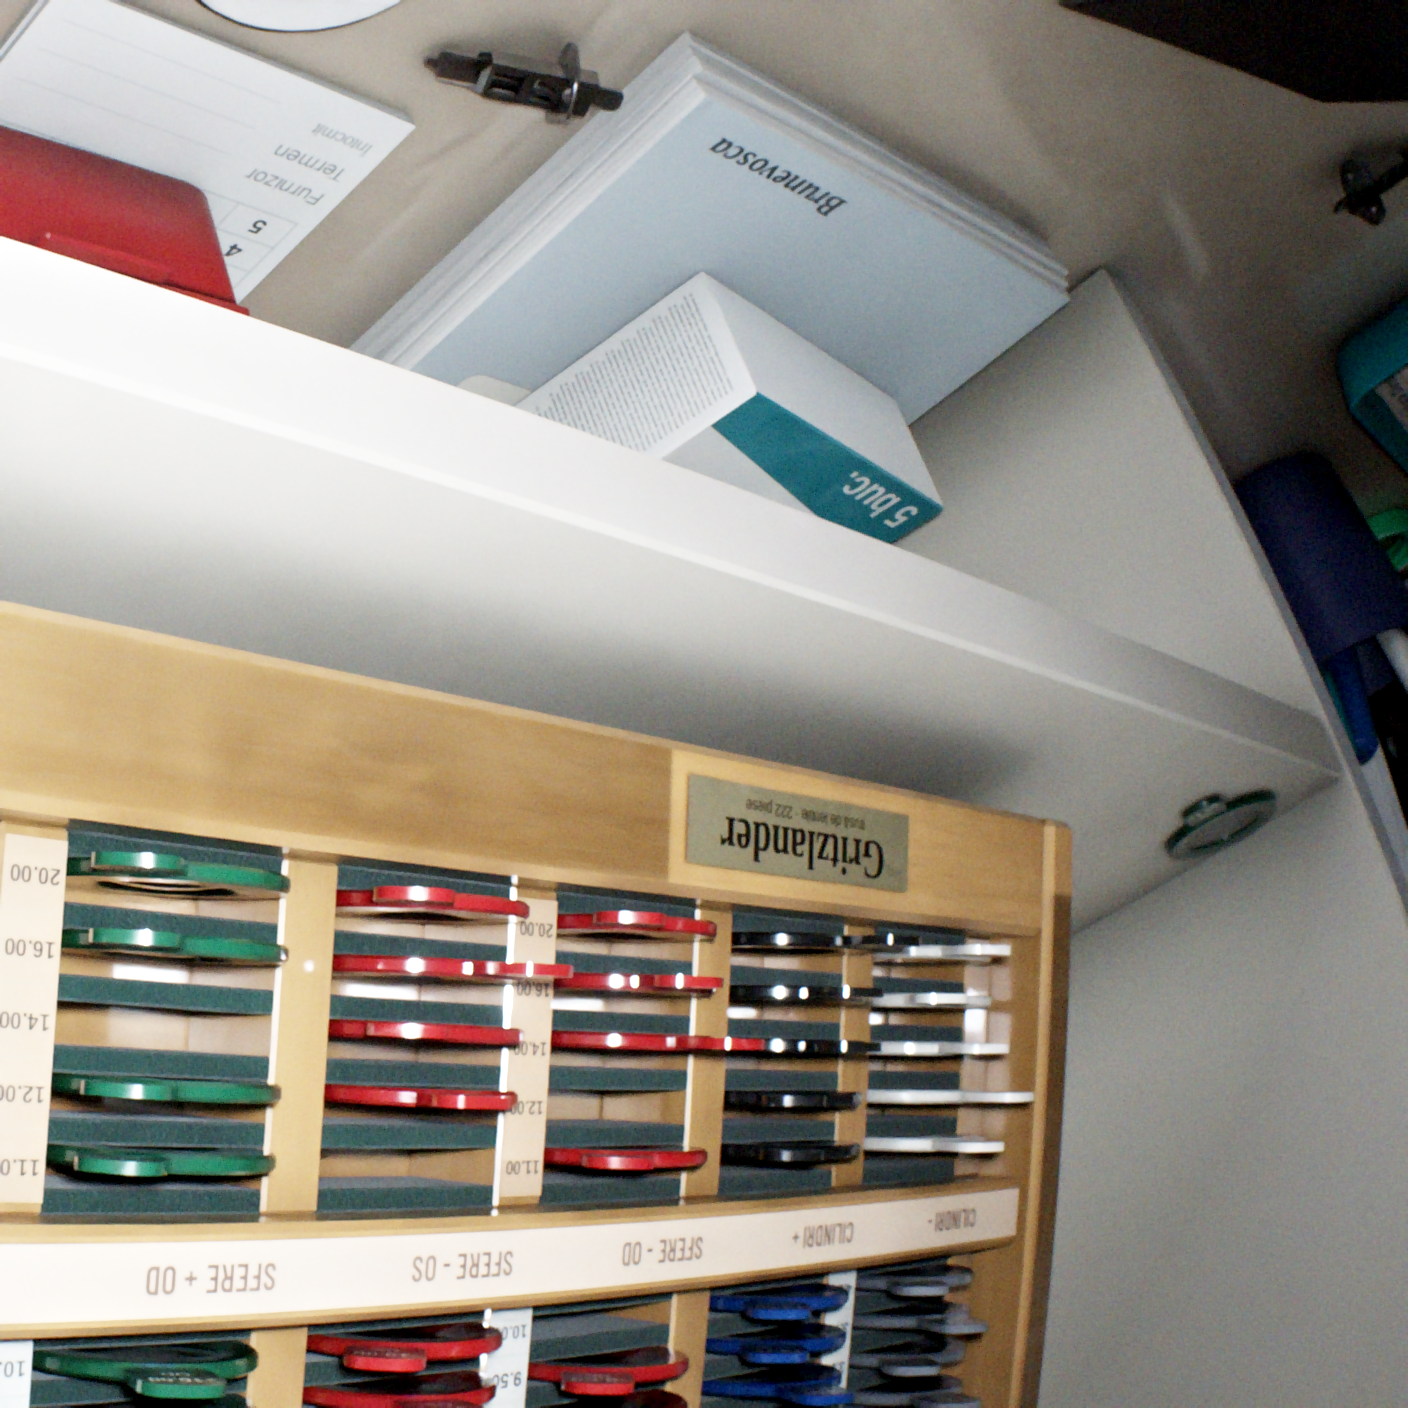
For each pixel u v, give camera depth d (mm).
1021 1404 408
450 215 551
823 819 376
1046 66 530
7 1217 274
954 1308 400
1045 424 633
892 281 572
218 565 307
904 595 377
